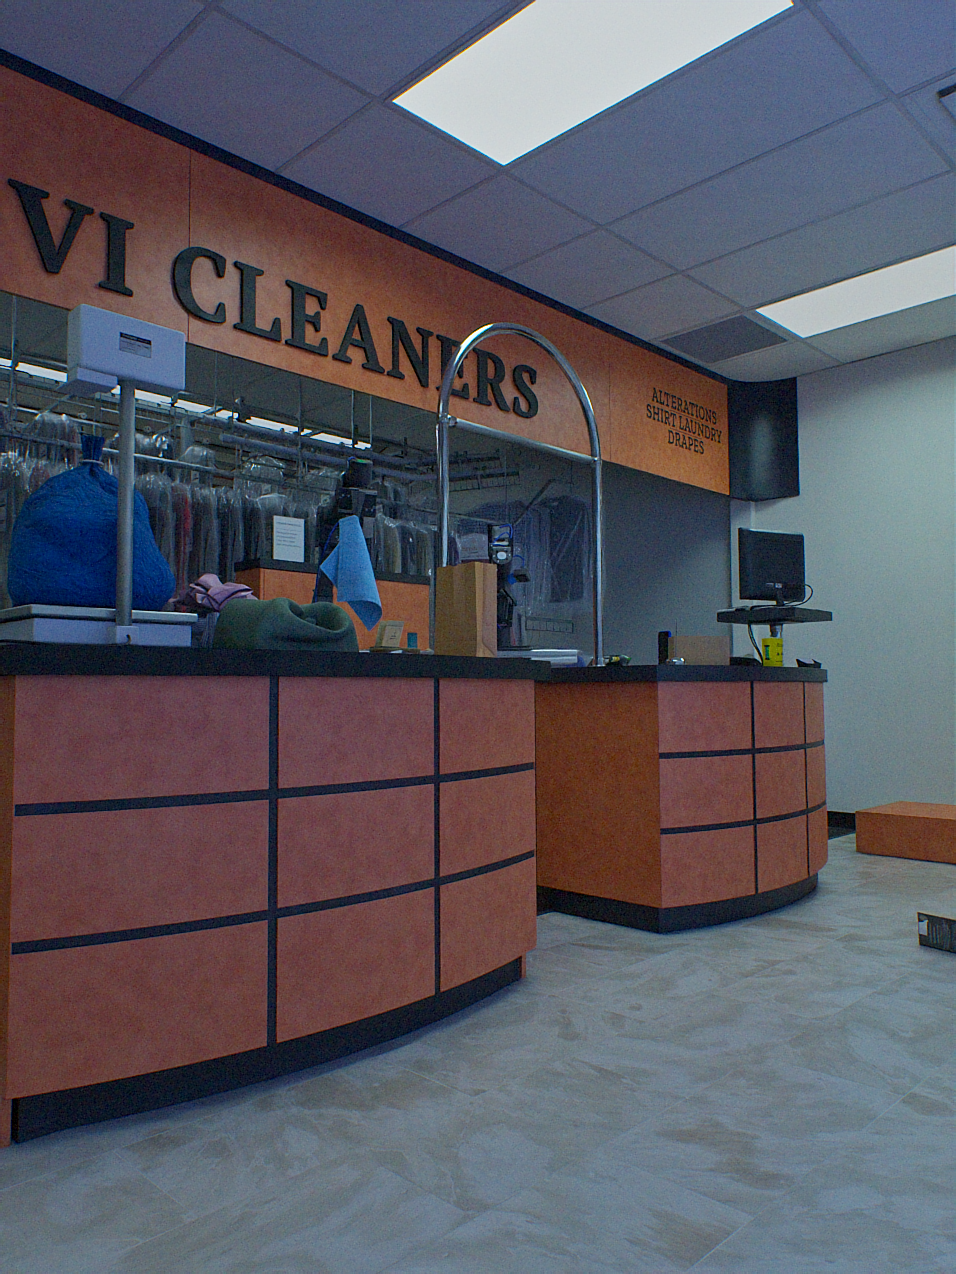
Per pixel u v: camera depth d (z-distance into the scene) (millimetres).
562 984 2617
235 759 1912
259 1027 1914
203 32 2802
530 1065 2049
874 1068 2021
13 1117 1812
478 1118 1795
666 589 6525
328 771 2046
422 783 2247
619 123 3262
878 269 4389
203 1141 1709
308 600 3857
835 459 5700
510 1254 1359
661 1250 1367
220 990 1870
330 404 6395
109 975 1760
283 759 1977
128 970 1778
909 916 3381
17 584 1958
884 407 5502
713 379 5789
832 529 5697
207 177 3354
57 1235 1414
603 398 4978
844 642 5619
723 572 6214
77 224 2995
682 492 6462
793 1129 1742
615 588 6837
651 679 3164
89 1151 1674
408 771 2208
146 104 3142
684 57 2919
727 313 4903
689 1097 1882
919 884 3939
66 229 2984
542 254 4227
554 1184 1552
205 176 3348
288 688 1992
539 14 2730
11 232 2865
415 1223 1440
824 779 3948
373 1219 1452
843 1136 1713
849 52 2902
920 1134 1719
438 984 2261
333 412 6582
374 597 2416
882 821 4627
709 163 3512
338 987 2037
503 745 2523
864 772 5506
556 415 4692
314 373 3648
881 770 5437
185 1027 1828
